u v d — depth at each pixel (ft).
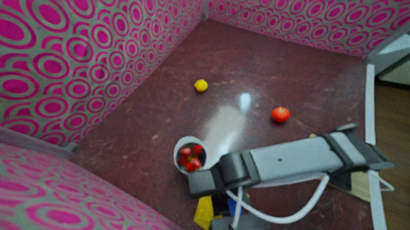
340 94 2.621
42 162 1.310
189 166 1.350
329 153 0.881
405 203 4.276
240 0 3.173
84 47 1.653
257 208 1.730
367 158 0.890
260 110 2.413
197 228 1.619
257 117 2.343
